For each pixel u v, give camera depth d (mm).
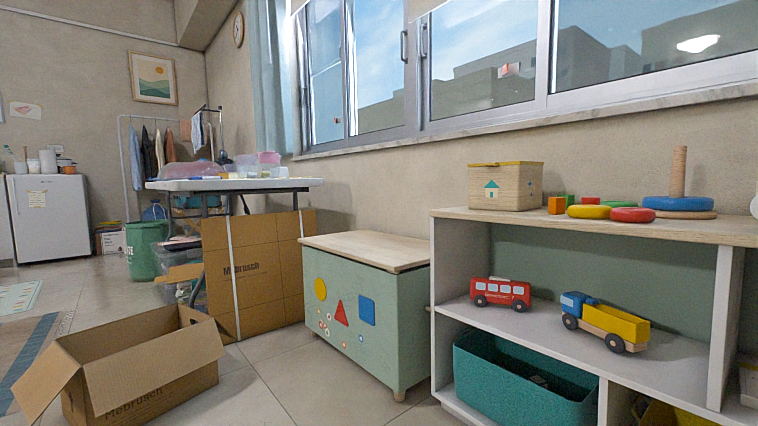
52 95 3417
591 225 643
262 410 1047
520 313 930
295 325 1654
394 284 1004
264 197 2989
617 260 877
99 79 3636
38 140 3375
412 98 1536
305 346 1442
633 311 859
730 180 722
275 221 1633
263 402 1085
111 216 3772
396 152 1550
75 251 3223
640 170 840
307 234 1740
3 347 1504
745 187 707
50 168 3132
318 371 1252
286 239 1665
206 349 1099
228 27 3396
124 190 3585
